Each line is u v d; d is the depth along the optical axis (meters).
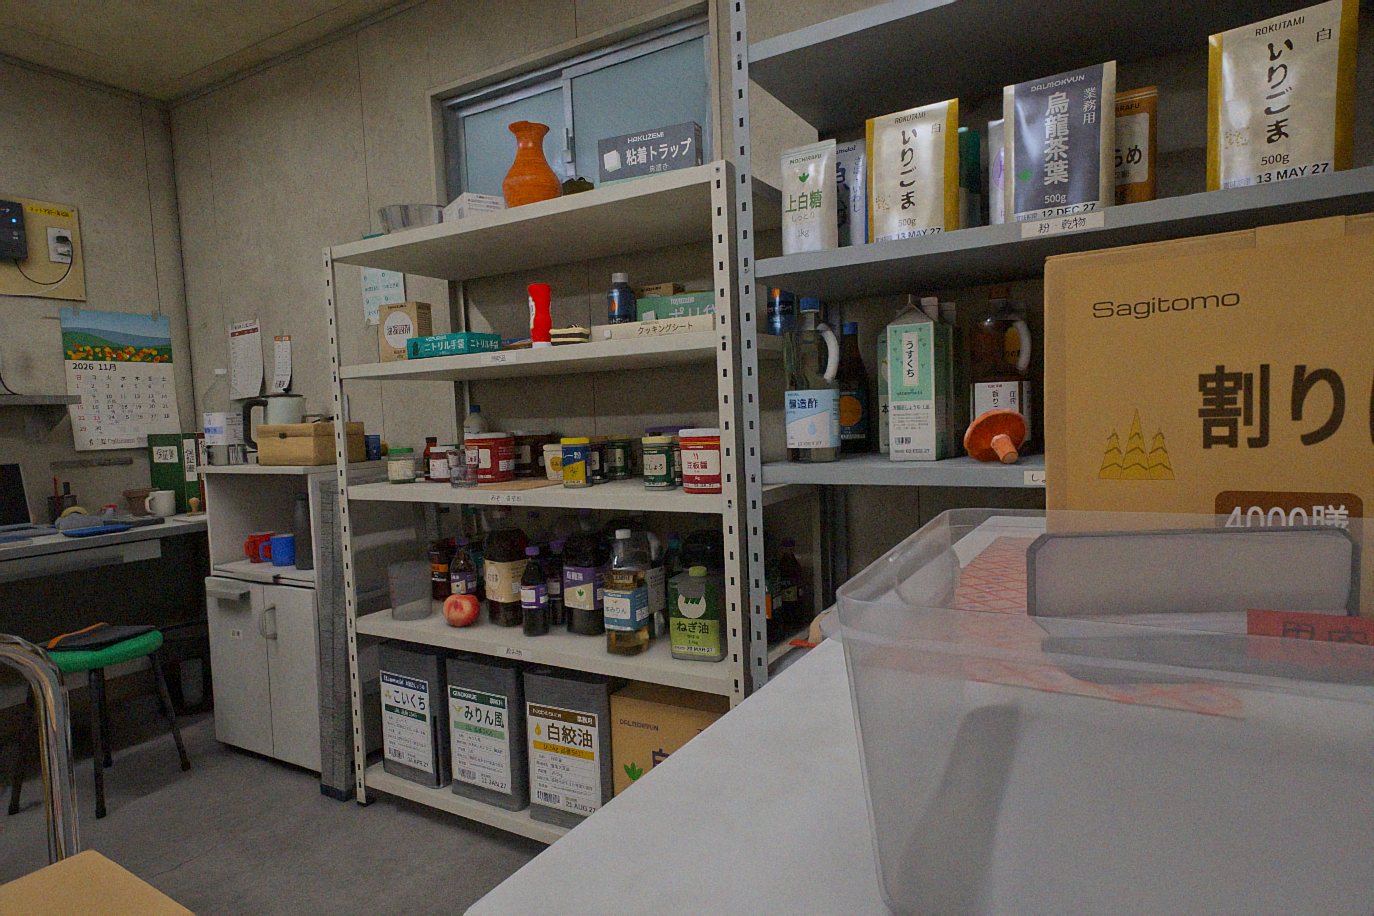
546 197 1.829
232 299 3.103
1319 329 0.582
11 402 2.586
